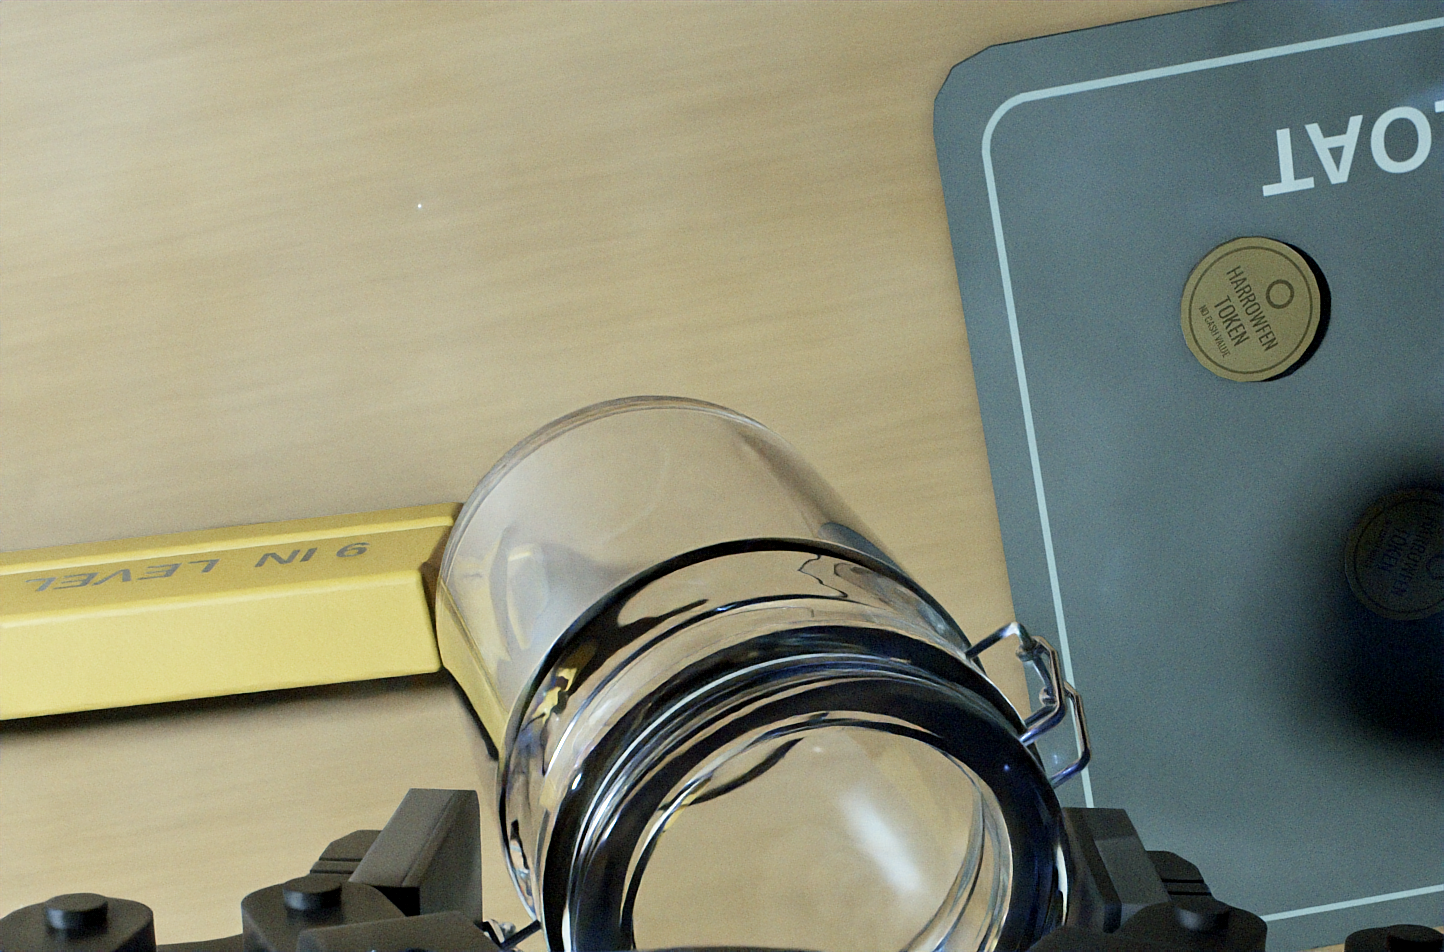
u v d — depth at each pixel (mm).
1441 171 363
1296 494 388
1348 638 401
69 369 367
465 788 407
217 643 347
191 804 405
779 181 360
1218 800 415
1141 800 414
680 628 212
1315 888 425
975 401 379
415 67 348
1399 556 392
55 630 345
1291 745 410
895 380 377
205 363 368
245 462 376
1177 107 356
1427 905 428
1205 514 388
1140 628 398
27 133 349
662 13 347
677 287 367
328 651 349
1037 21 351
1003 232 363
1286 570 394
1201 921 188
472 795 222
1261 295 369
